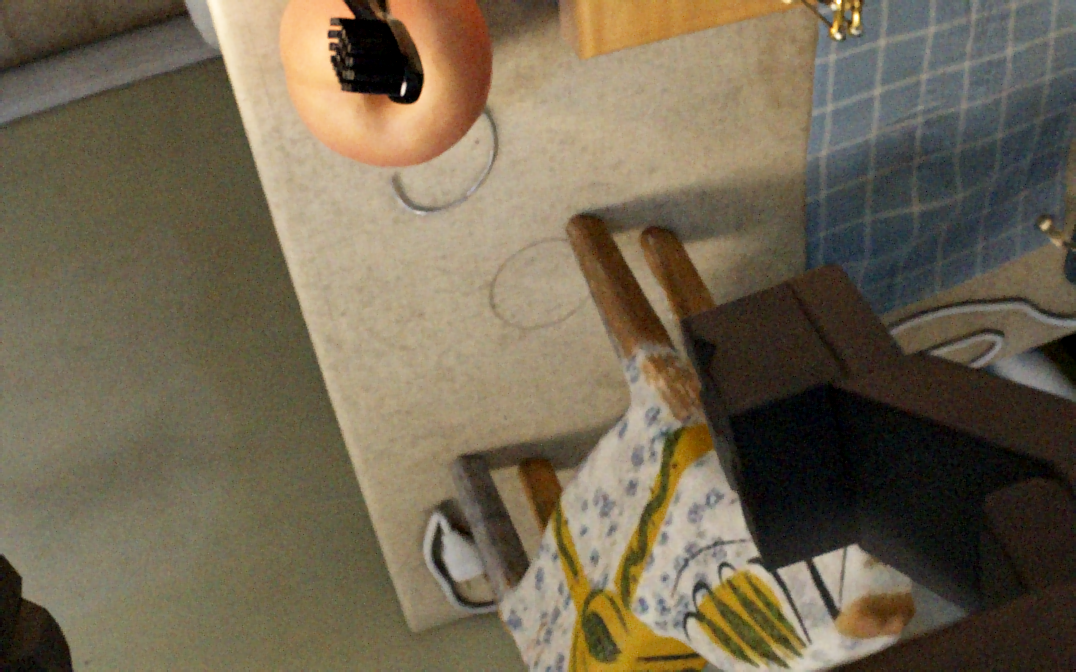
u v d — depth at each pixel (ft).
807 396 0.280
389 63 0.705
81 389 3.087
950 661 0.174
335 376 1.877
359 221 1.685
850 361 0.282
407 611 2.402
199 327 3.214
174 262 3.426
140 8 4.371
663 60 1.670
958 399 0.257
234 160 3.763
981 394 0.255
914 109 1.901
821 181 1.940
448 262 1.795
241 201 3.601
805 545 0.309
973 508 0.258
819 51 1.743
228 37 1.420
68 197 3.725
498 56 1.574
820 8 1.688
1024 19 1.843
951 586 0.284
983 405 0.252
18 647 0.338
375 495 2.109
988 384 0.257
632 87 1.685
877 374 0.275
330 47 0.744
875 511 0.293
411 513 2.179
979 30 1.824
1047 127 2.042
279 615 2.534
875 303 2.217
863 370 0.278
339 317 1.795
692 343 0.311
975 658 0.172
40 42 4.309
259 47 1.443
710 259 1.986
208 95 4.067
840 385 0.276
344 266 1.731
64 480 2.863
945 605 2.336
